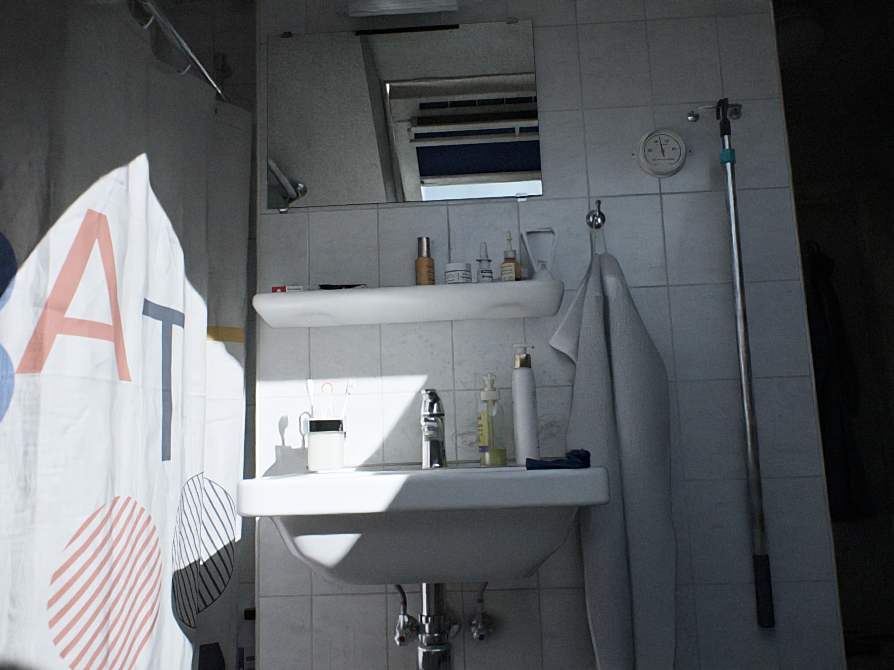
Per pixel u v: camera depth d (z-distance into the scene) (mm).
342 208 1660
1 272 1036
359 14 1676
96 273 1102
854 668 2931
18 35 1097
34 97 1076
